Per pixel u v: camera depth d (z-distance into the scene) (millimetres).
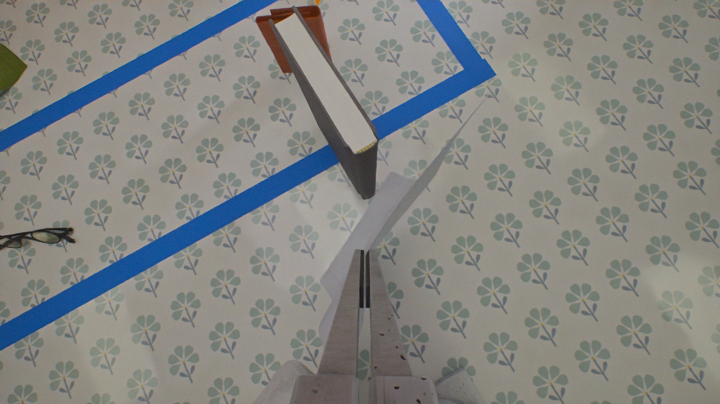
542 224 416
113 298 433
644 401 375
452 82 458
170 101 479
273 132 461
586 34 459
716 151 420
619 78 444
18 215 462
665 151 423
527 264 409
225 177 453
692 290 392
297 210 439
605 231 410
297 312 415
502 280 407
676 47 447
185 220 446
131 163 465
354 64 472
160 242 442
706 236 402
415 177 437
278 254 430
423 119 451
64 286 440
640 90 440
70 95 491
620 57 450
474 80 456
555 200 421
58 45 508
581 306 397
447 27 473
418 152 443
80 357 422
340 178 443
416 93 458
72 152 474
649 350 384
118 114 481
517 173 430
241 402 401
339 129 224
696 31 450
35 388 418
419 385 71
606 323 392
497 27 469
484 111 448
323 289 419
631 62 447
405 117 453
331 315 200
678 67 442
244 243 435
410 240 423
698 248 400
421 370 395
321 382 72
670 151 423
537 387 384
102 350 422
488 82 455
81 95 490
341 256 418
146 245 443
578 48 456
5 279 446
